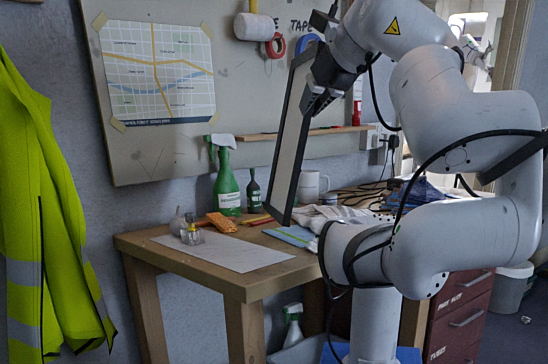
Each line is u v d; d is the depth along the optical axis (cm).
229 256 104.5
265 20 121.0
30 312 101.9
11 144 90.5
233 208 134.9
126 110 111.1
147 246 112.9
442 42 67.4
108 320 123.9
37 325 103.1
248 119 135.4
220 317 158.6
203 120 125.6
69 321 108.9
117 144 112.5
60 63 101.4
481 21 342.3
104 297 127.3
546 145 51.2
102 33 102.0
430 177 542.5
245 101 132.6
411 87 55.1
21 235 96.2
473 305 170.2
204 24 116.7
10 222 94.7
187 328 150.6
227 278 92.7
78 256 105.9
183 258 104.3
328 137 159.7
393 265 57.2
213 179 138.0
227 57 124.2
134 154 116.2
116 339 134.3
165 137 120.2
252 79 131.7
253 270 96.7
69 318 108.6
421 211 54.1
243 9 122.6
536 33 239.0
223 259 102.7
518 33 228.8
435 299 148.4
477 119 50.5
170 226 117.5
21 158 92.4
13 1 92.4
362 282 74.7
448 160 52.9
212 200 140.2
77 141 109.2
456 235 53.0
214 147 130.9
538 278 340.7
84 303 110.3
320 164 166.0
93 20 100.1
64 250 103.4
